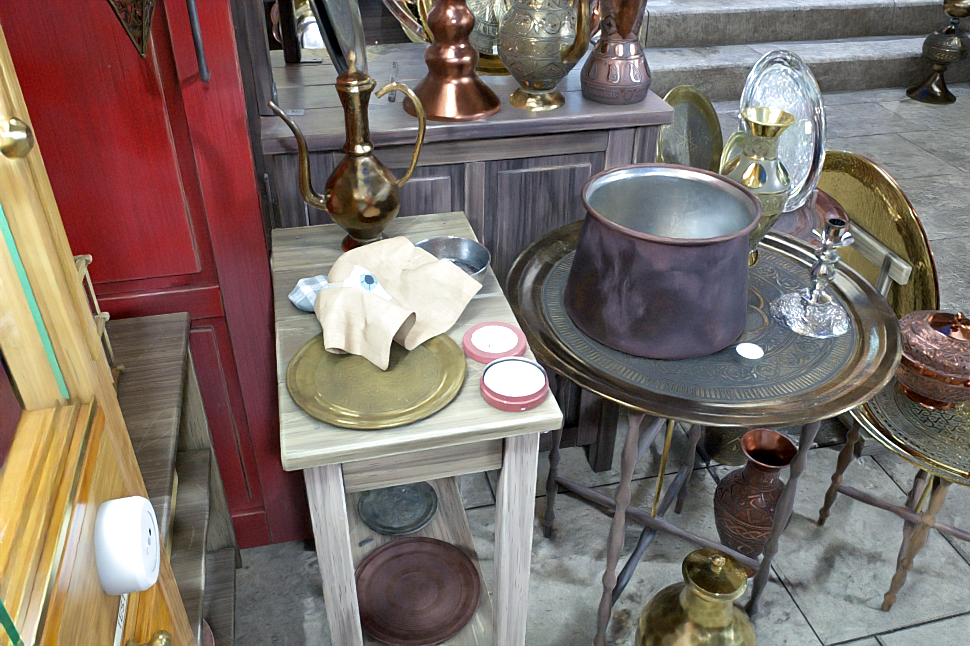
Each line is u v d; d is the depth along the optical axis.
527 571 1.101
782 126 1.200
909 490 1.784
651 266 1.064
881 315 1.208
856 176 1.817
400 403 0.932
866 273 1.868
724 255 1.066
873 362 1.113
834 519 1.766
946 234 2.898
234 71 1.132
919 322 1.439
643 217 1.282
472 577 1.351
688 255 1.050
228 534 1.574
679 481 1.641
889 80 4.262
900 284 1.720
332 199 1.165
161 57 1.114
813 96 1.754
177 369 1.178
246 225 1.265
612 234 1.082
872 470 1.893
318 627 1.526
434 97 1.316
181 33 1.088
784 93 1.726
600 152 1.427
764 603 1.582
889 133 3.744
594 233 1.116
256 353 1.402
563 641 1.508
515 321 1.080
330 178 1.175
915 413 1.450
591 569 1.647
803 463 1.275
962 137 3.708
